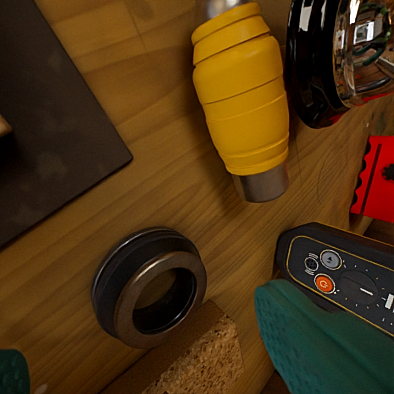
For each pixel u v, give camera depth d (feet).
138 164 0.350
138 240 0.340
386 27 0.274
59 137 0.268
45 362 0.335
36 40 0.235
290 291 0.214
